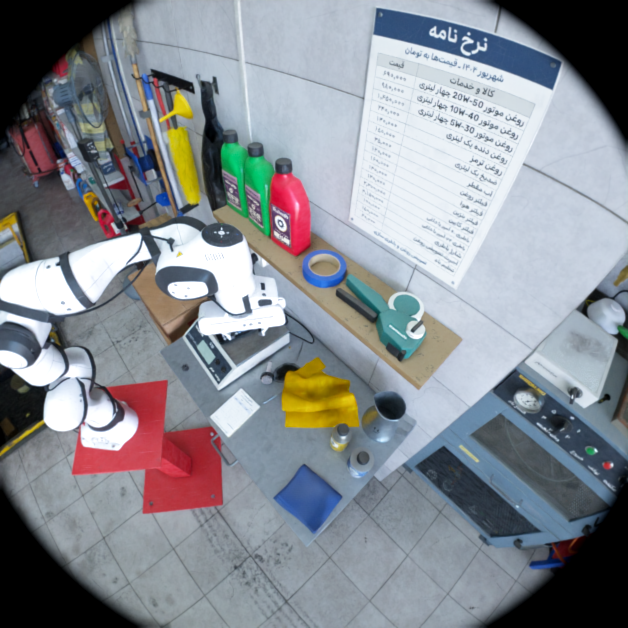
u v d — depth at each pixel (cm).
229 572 141.4
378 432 99.5
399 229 65.4
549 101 34.0
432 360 64.9
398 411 96.1
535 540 111.0
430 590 137.4
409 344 62.2
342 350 117.3
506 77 36.2
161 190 186.0
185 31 81.3
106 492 160.3
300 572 142.9
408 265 69.8
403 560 146.7
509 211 46.8
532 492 98.7
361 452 89.1
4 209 331.3
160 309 129.8
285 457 99.5
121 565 138.3
